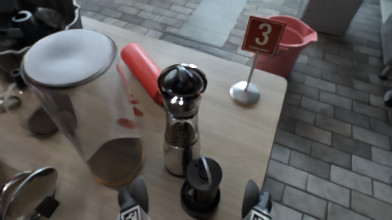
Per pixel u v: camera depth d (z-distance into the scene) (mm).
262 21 417
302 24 1549
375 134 1407
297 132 1399
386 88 1638
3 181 423
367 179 1239
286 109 1502
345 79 1677
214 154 467
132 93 554
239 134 496
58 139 476
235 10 2169
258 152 472
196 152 386
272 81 591
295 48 1425
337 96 1580
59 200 406
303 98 1561
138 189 237
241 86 564
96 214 395
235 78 594
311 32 1519
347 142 1369
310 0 1833
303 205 1151
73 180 428
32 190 326
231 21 2062
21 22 551
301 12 1958
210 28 1991
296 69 1725
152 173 440
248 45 462
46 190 355
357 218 1122
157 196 415
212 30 1975
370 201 1171
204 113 526
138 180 245
